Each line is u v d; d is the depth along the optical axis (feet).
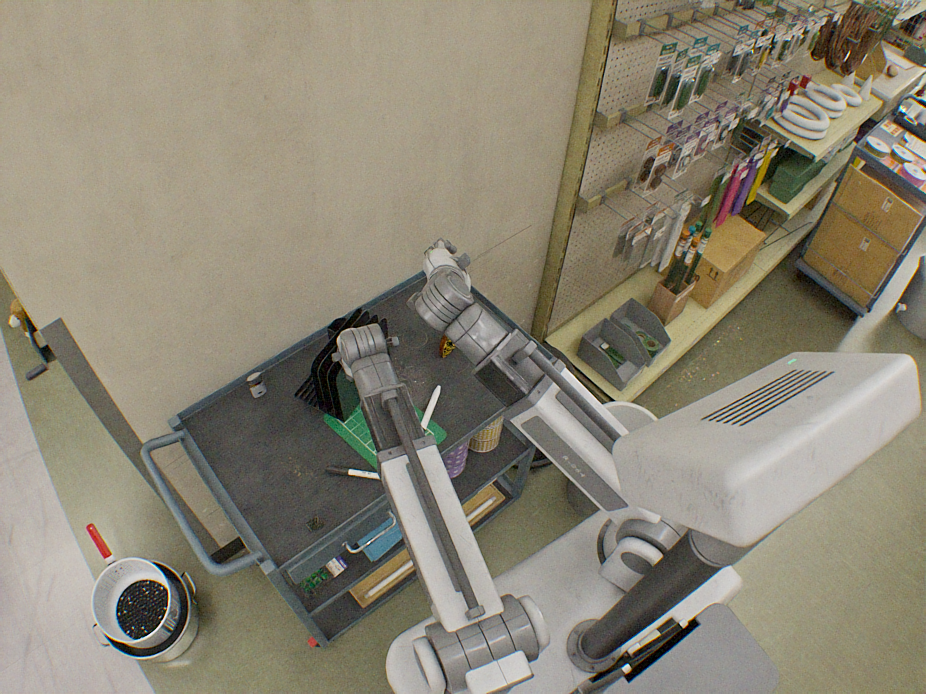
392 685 2.841
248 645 6.057
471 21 4.156
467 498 5.550
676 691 2.169
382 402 2.966
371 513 4.240
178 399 4.594
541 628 2.517
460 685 2.387
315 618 5.866
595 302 8.750
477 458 5.853
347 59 3.698
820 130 7.741
